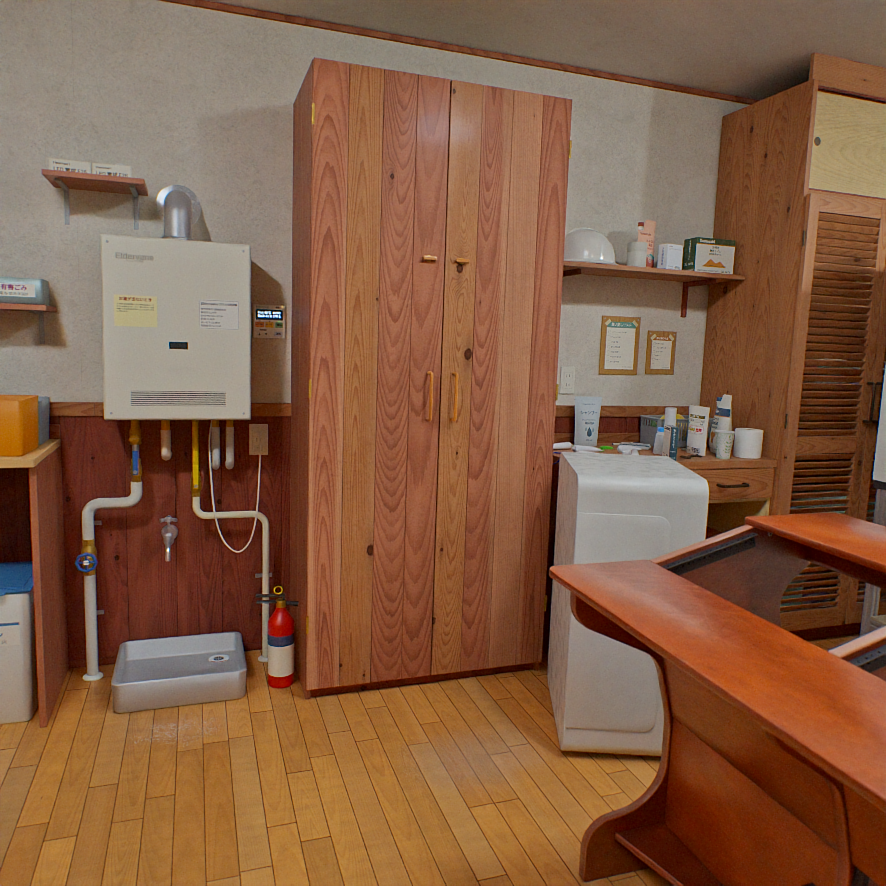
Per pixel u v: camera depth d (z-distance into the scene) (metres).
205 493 2.756
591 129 3.078
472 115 2.407
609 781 2.102
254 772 2.083
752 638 1.220
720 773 1.549
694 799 1.633
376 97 2.298
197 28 2.540
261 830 1.838
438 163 2.392
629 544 2.101
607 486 2.090
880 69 2.881
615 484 2.091
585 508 2.097
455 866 1.736
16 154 2.414
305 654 2.502
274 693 2.551
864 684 1.061
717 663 1.116
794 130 2.866
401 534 2.526
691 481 2.097
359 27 2.704
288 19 2.622
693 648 1.170
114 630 2.715
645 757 2.233
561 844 1.827
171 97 2.543
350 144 2.292
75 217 2.496
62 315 2.524
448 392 2.512
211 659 2.719
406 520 2.525
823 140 2.863
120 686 2.359
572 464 2.293
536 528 2.697
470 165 2.428
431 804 1.968
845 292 2.939
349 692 2.579
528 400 2.617
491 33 2.716
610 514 2.092
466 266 2.471
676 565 1.633
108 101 2.481
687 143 3.239
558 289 2.595
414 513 2.531
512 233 2.509
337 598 2.481
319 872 1.700
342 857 1.752
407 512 2.522
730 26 2.581
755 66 2.931
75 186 2.431
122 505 2.559
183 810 1.904
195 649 2.764
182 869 1.692
